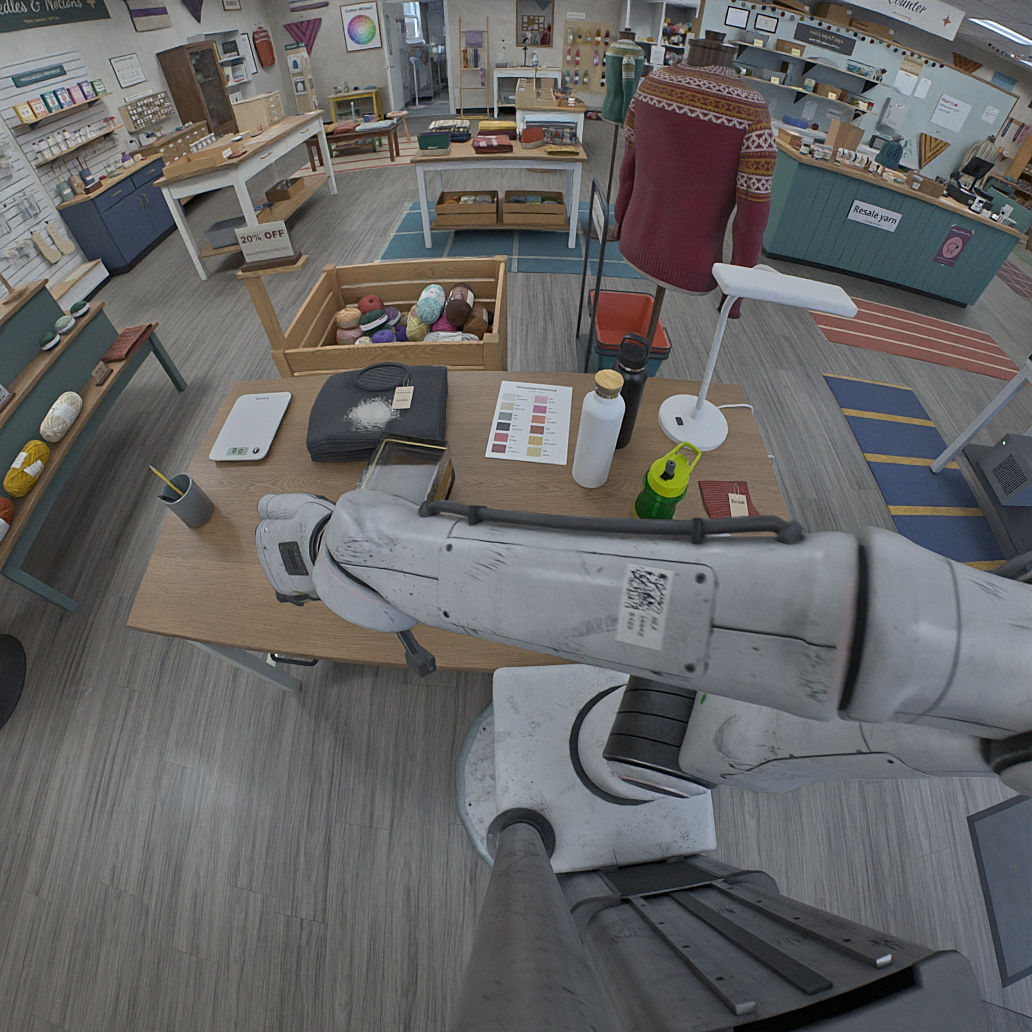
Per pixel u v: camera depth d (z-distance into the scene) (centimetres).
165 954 83.2
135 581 155.7
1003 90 267.8
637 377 80.8
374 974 89.0
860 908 94.1
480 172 414.9
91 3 215.9
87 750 115.5
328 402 96.4
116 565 159.3
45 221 249.9
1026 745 10.5
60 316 149.6
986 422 157.5
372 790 121.2
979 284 292.0
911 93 302.1
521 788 52.8
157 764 117.3
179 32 323.9
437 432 92.2
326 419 93.3
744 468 95.7
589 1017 7.5
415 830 115.1
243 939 90.1
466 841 113.9
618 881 41.2
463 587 23.1
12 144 201.4
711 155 76.5
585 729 53.6
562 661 72.8
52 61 205.9
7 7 157.2
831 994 13.4
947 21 238.3
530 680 61.0
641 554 18.6
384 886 104.6
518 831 41.3
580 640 19.4
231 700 133.3
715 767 29.5
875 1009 12.3
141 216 322.8
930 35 415.8
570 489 91.8
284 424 101.6
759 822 114.2
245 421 100.0
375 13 483.2
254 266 97.1
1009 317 328.7
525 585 21.1
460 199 296.3
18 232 228.1
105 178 291.2
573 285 273.0
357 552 26.3
